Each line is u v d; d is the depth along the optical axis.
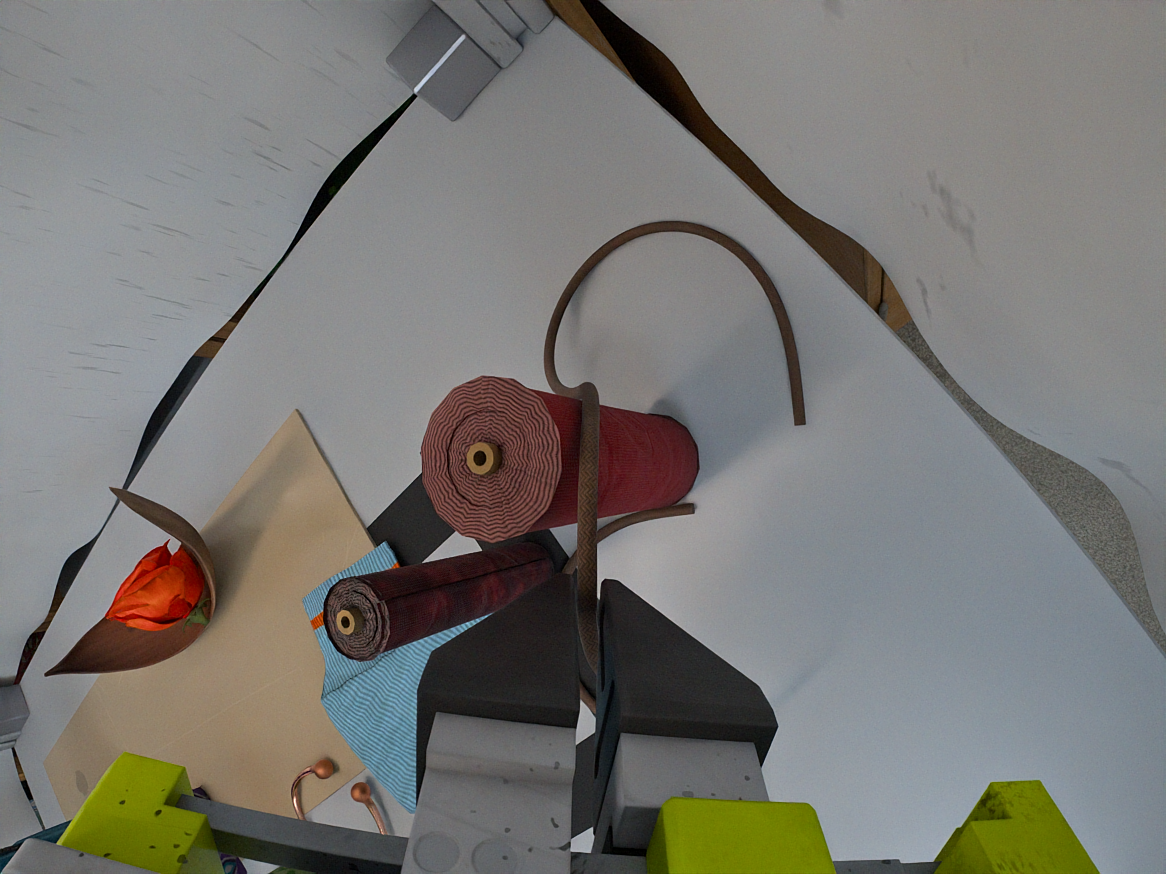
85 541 0.470
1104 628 0.214
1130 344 0.095
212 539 0.400
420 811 0.087
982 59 0.083
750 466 0.271
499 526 0.158
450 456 0.167
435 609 0.219
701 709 0.104
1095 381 0.121
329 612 0.204
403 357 0.345
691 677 0.114
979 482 0.235
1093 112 0.065
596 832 0.111
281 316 0.385
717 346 0.278
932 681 0.238
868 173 0.181
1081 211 0.082
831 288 0.260
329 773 0.344
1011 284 0.126
